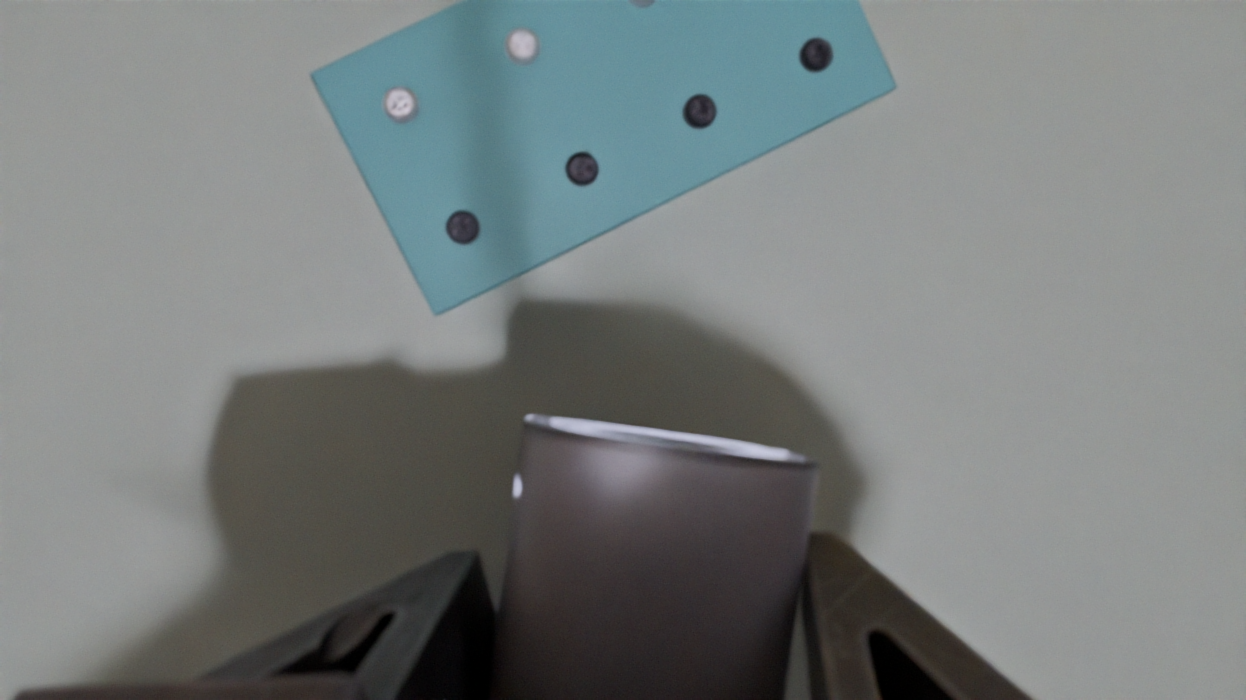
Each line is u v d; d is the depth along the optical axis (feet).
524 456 0.396
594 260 0.595
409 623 0.350
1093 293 0.626
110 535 0.581
